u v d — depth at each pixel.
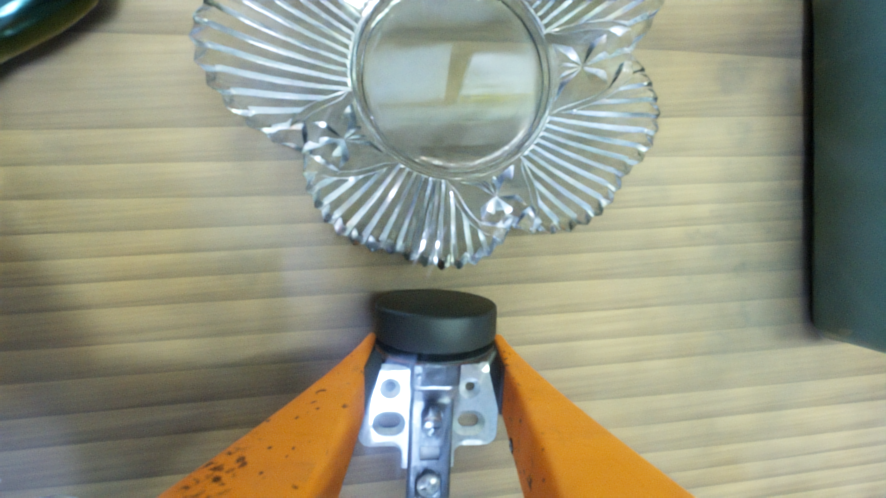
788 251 0.165
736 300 0.164
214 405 0.143
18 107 0.128
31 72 0.127
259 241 0.140
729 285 0.163
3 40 0.113
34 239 0.131
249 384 0.144
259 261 0.140
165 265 0.137
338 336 0.146
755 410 0.170
